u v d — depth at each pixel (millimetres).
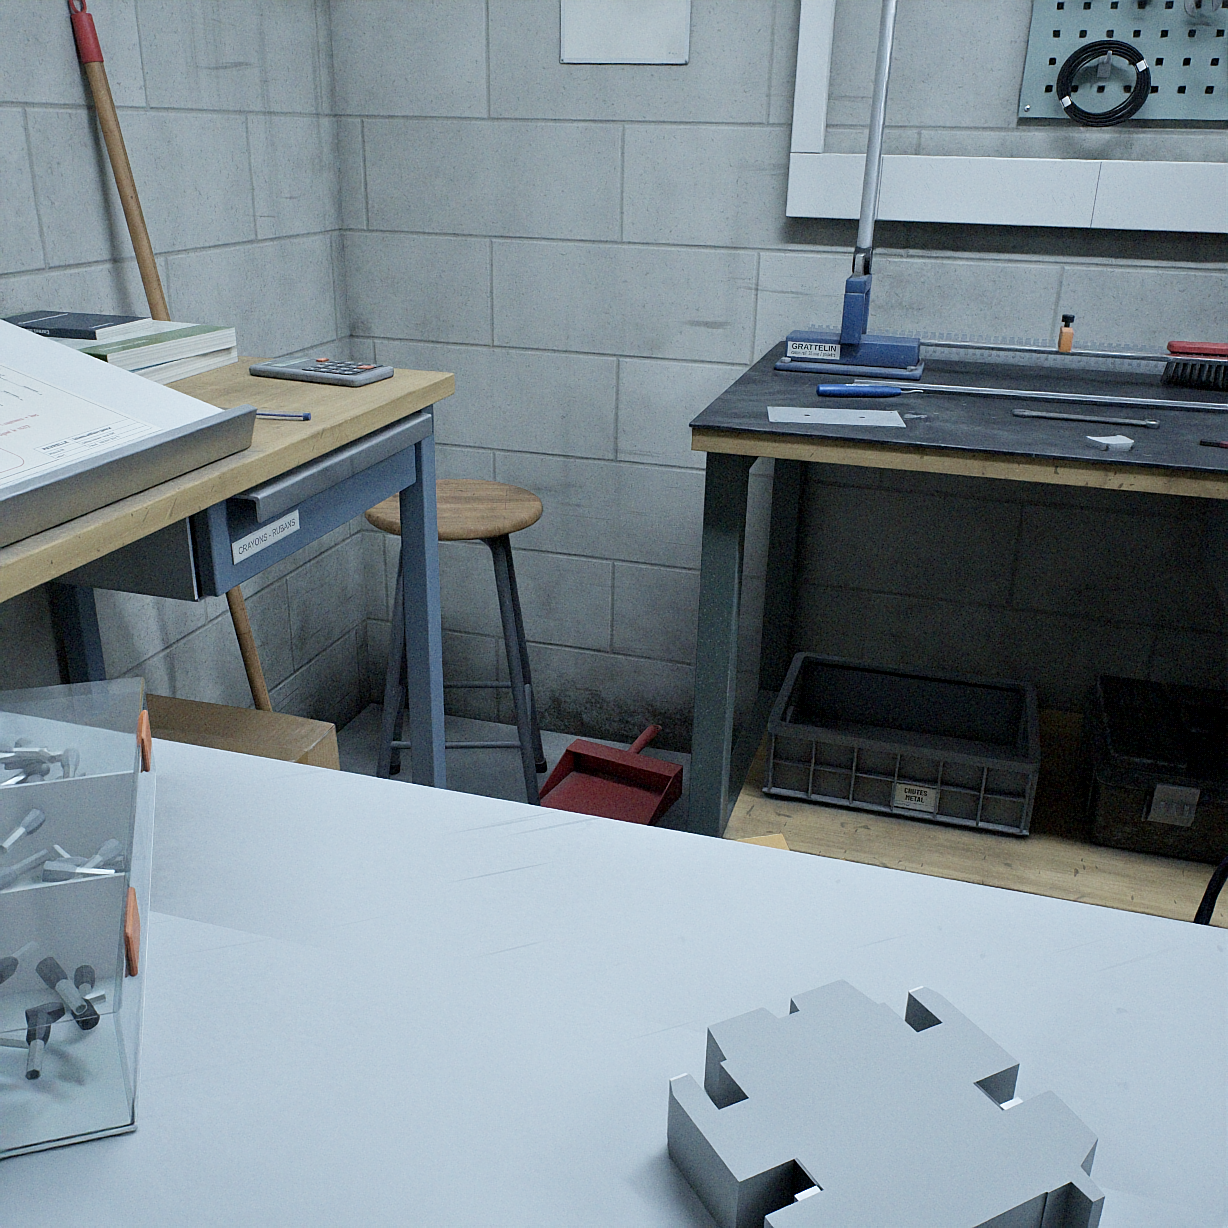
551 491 2376
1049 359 1943
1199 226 1858
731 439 1516
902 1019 228
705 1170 202
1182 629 2119
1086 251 1953
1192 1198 209
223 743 1513
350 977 258
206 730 1547
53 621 1691
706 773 1744
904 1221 186
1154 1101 230
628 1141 218
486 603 2508
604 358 2249
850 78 1964
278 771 340
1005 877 1709
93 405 995
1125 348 1938
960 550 2183
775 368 1865
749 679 2395
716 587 1637
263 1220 201
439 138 2194
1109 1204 208
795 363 1862
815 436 1480
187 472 997
